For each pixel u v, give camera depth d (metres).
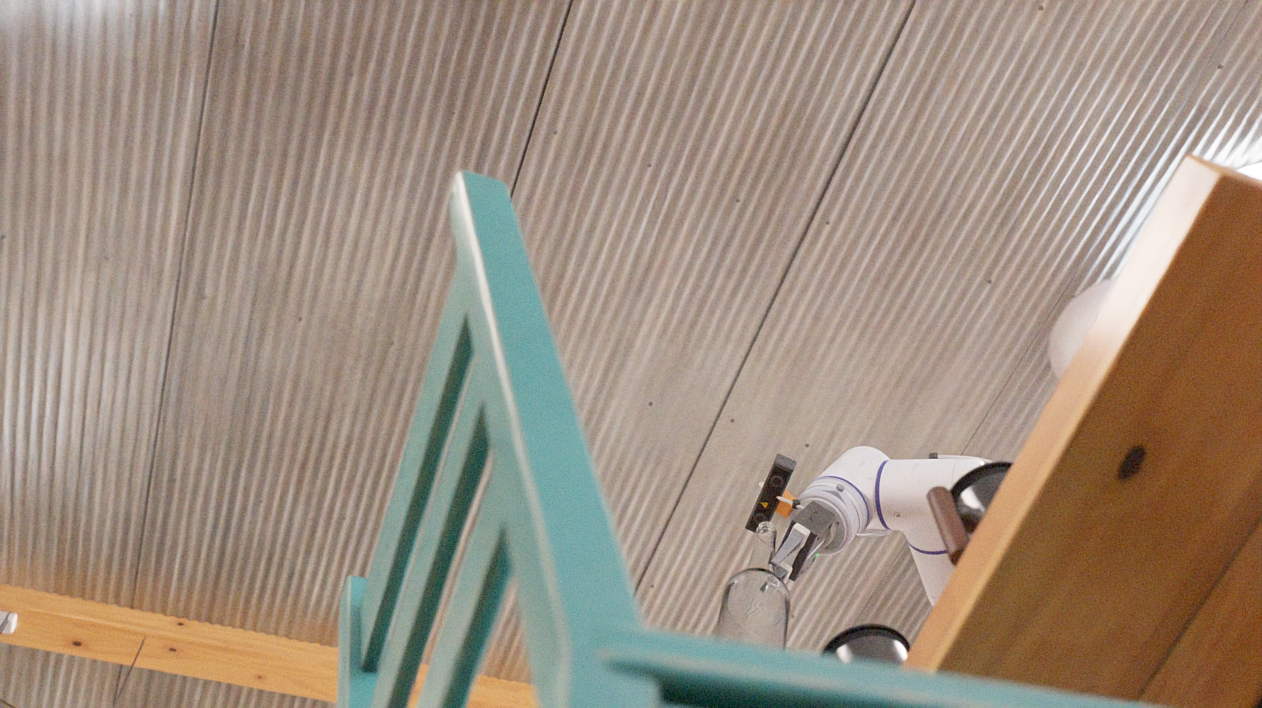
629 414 2.856
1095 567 0.698
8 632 3.025
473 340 0.569
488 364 0.524
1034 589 0.702
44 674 3.216
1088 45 2.377
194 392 2.760
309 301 2.633
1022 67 2.388
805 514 1.466
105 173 2.432
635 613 0.372
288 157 2.426
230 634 3.188
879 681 0.367
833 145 2.469
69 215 2.480
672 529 3.086
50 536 2.996
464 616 0.522
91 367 2.707
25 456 2.844
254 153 2.421
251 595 3.144
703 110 2.411
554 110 2.401
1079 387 0.655
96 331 2.650
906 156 2.494
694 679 0.348
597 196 2.514
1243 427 0.659
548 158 2.455
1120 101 2.444
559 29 2.300
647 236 2.576
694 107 2.411
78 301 2.603
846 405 2.875
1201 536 0.694
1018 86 2.418
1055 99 2.438
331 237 2.536
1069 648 0.728
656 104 2.396
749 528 1.575
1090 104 2.443
